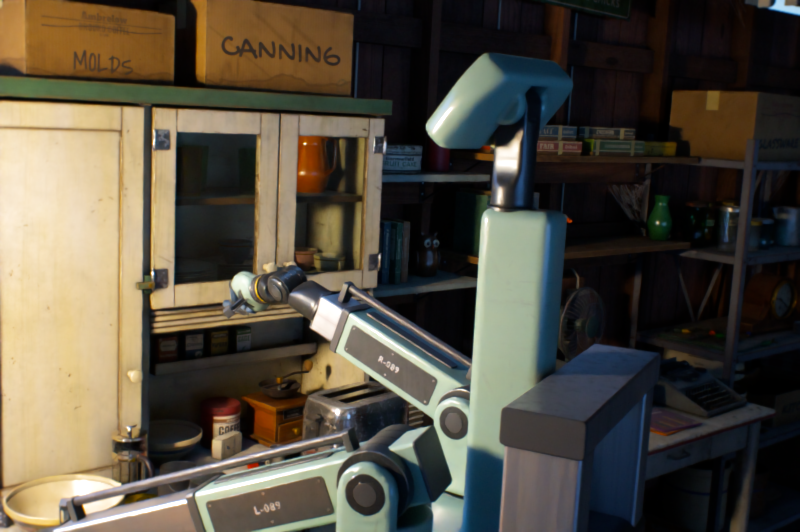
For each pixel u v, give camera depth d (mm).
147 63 2109
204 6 2184
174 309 2220
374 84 2991
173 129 2127
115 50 2051
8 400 1988
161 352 2491
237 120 2227
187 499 1390
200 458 2412
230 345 2646
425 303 3270
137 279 2125
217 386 2665
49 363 2032
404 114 3086
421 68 3032
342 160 2633
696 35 4044
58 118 1960
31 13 1915
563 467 1173
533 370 1353
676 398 3309
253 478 1362
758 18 4326
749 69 4174
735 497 3445
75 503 1508
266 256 2334
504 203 1352
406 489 1249
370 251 2541
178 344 2567
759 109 3501
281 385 2627
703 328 4036
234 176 2601
